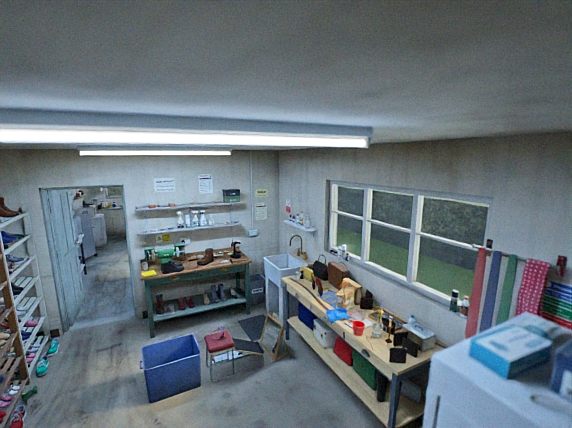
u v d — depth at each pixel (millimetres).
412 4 275
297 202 4443
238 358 3471
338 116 1014
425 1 269
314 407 2787
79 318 4364
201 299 4473
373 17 302
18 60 416
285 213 4849
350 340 2587
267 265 4258
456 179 2171
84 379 3135
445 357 935
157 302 4107
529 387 802
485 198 2056
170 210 4282
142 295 4309
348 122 1181
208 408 2777
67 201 4491
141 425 2588
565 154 1586
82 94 643
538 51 390
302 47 385
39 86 566
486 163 1969
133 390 2991
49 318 3830
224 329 4095
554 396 768
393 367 2107
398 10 287
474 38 352
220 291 4502
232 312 4554
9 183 3416
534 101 732
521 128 1380
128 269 6349
